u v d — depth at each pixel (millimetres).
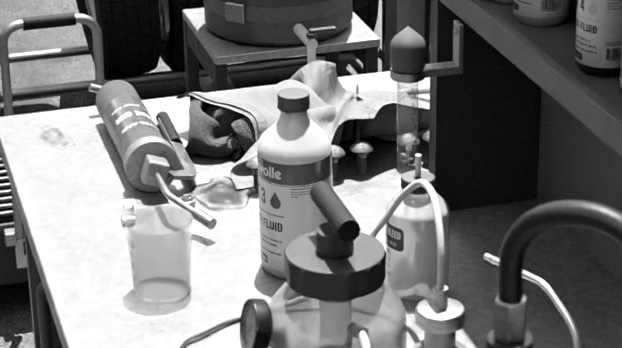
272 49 4019
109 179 2353
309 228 2040
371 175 2351
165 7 5060
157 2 4779
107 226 2217
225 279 2075
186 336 1927
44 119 2558
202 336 1948
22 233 3815
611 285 2045
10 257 3860
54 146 2463
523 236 1147
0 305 3997
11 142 2479
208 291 2048
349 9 4114
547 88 1819
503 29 1903
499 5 2054
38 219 2239
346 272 1572
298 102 2002
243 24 4016
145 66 4934
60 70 5427
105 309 2011
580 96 1724
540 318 1973
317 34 4035
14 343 3832
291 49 4022
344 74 5352
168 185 2314
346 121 2414
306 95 2008
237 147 2397
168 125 2473
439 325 1853
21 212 2294
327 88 2570
